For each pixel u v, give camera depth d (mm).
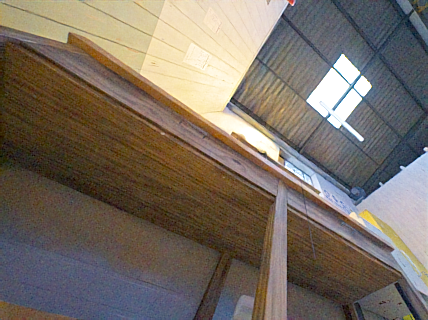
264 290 297
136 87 537
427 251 1933
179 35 909
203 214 596
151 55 845
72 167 502
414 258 1821
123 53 719
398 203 2608
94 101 414
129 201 565
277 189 634
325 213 759
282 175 717
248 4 1269
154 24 752
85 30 564
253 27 1582
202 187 540
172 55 960
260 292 303
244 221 613
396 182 2885
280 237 421
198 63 1218
